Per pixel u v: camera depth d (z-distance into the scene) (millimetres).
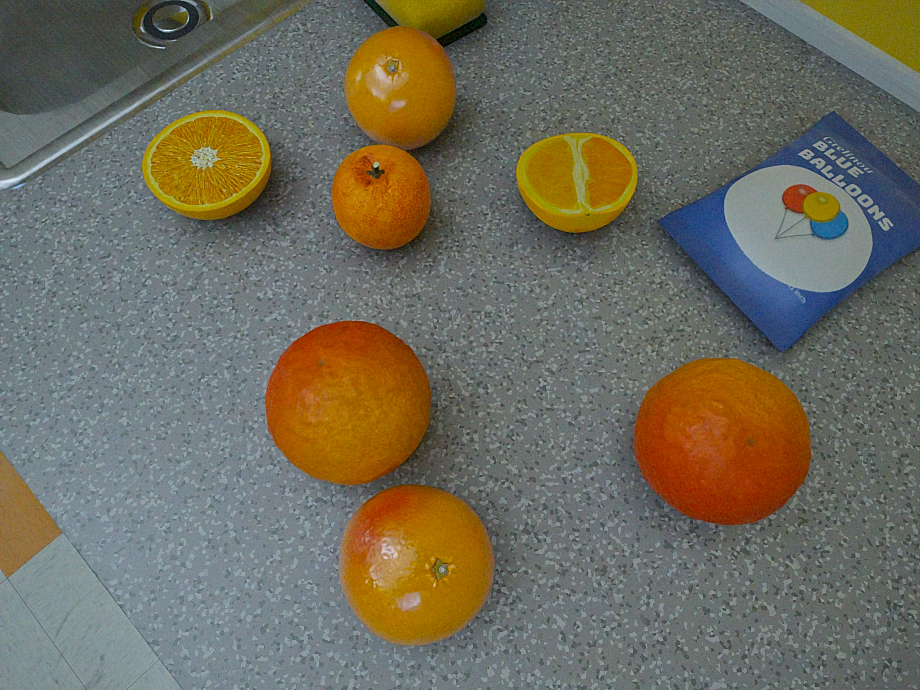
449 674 345
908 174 478
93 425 393
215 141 435
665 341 422
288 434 317
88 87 716
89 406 398
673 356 418
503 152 479
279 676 343
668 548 372
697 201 446
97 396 400
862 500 384
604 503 381
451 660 347
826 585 365
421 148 479
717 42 525
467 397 405
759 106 500
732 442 305
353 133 483
